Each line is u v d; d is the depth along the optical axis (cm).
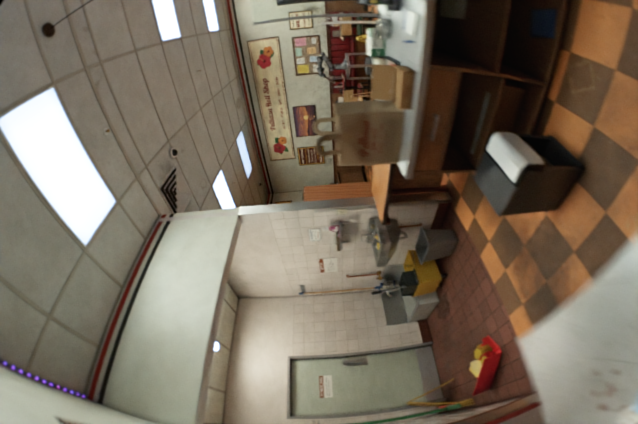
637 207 54.2
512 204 100.2
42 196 104.8
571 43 70.6
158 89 243.9
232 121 516.4
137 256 209.0
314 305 356.4
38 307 92.2
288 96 609.0
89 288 142.5
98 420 51.1
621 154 59.9
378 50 130.9
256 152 719.9
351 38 482.7
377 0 92.4
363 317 336.8
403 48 101.9
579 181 87.8
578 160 86.6
